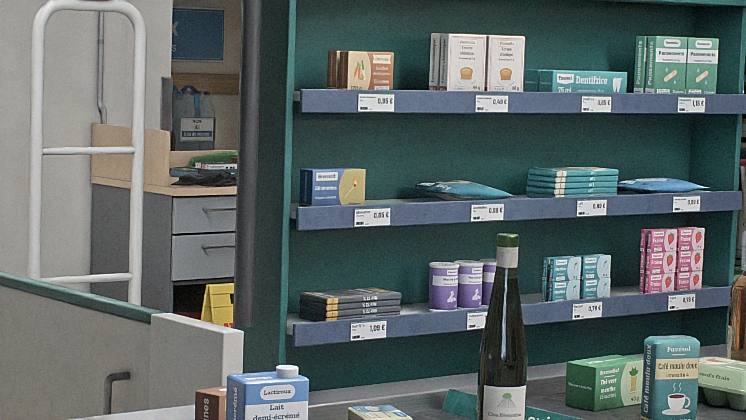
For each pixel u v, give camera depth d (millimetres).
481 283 3282
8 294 3533
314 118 3170
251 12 2963
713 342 3741
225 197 6785
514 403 2720
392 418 2839
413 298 3347
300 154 3159
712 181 3730
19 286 3487
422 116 3321
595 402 3128
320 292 3126
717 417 3116
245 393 2444
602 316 3453
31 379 3472
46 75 6953
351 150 3227
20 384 3506
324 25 3165
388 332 3130
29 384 3478
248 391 2444
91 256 7118
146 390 3155
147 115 7246
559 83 3349
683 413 2985
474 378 3230
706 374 3219
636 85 3539
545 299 3401
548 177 3383
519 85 3287
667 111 3512
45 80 6952
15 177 6911
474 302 3271
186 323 3030
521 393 2727
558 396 3255
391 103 3086
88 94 7073
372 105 3061
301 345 3017
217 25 11047
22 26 6872
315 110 2991
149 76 7235
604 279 3468
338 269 3233
